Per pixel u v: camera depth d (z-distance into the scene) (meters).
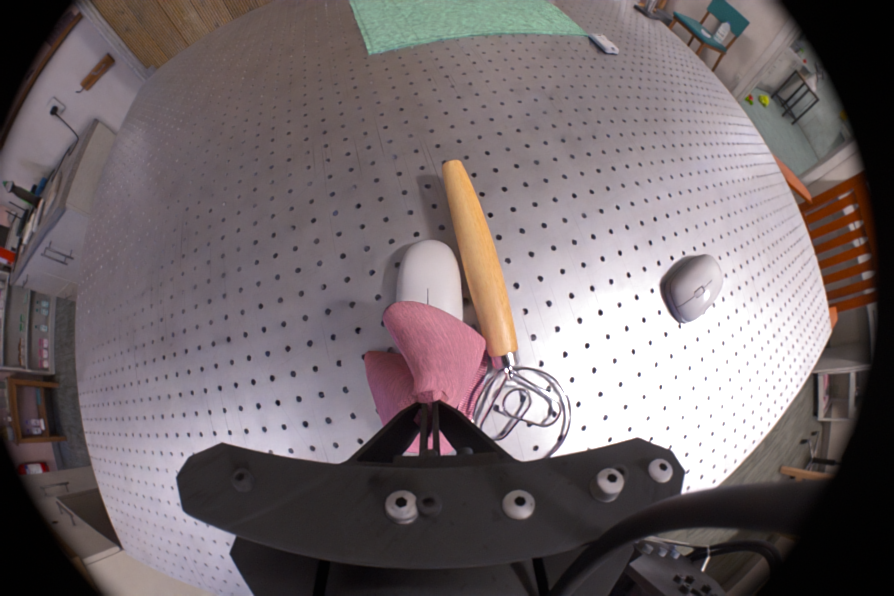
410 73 0.336
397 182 0.290
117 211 0.331
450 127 0.310
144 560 0.171
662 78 0.331
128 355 0.262
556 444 0.220
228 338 0.263
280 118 0.331
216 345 0.259
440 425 0.116
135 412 0.242
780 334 0.211
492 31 0.355
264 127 0.330
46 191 0.471
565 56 0.340
